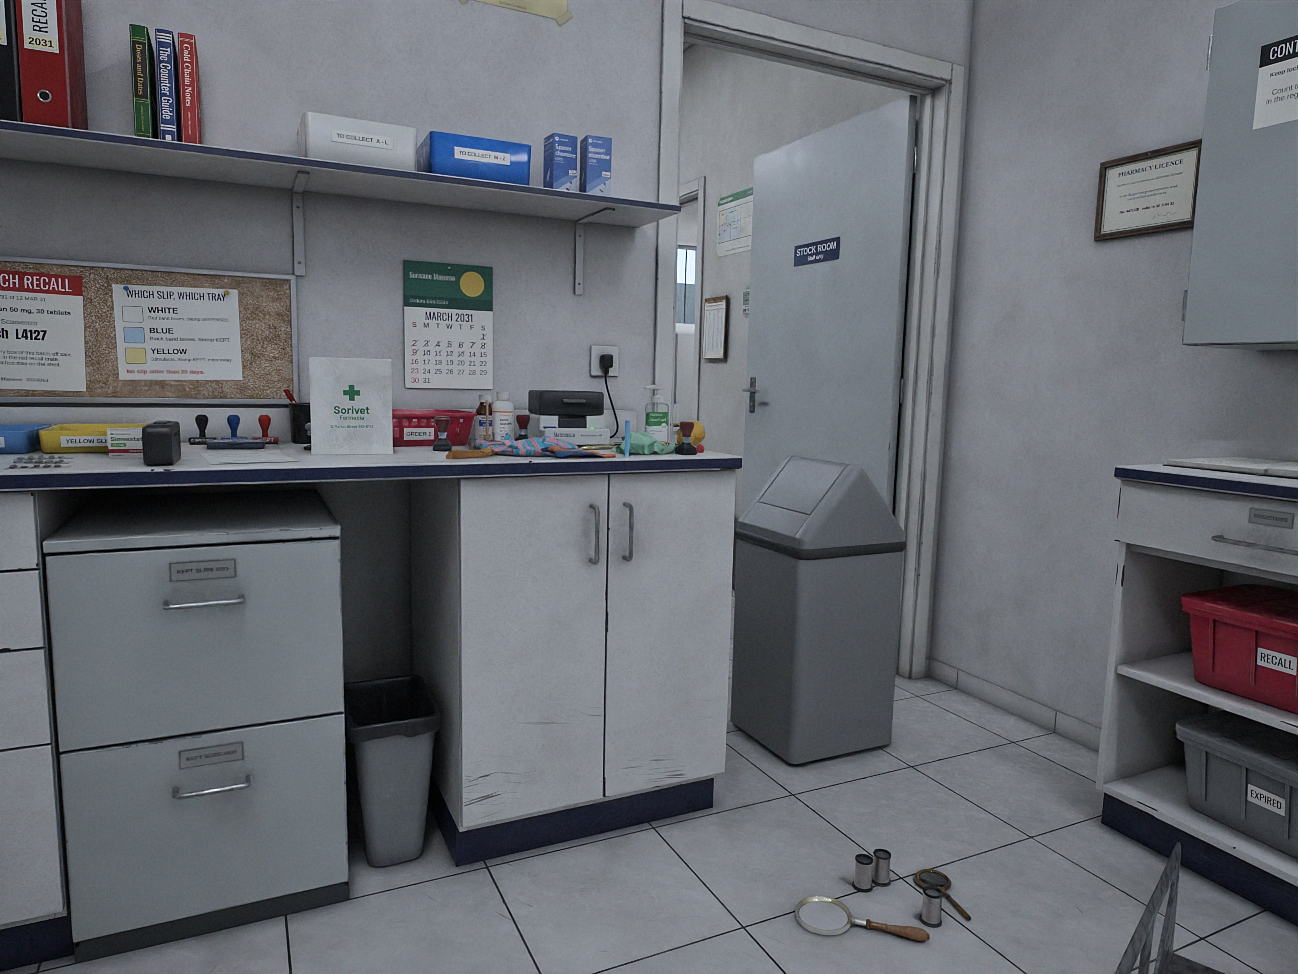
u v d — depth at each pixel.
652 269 2.444
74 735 1.454
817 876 1.844
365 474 1.585
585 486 1.808
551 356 2.343
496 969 1.530
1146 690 2.084
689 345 7.380
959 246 2.933
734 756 2.424
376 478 1.596
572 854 1.906
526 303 2.293
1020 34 2.675
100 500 1.840
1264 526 1.687
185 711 1.526
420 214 2.143
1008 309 2.756
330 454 1.760
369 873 1.814
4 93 1.554
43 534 1.433
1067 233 2.550
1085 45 2.474
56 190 1.808
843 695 2.394
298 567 1.581
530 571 1.777
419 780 1.829
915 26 2.747
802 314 3.527
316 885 1.670
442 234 2.173
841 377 3.312
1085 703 2.551
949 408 3.001
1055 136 2.575
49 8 1.567
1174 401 2.275
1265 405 2.072
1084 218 2.497
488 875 1.818
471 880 1.799
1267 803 1.773
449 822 1.891
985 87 2.807
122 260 1.876
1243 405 2.118
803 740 2.350
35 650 1.407
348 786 2.193
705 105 4.463
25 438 1.618
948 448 3.012
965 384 2.931
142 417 1.916
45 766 1.434
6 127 1.552
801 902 1.735
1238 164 1.828
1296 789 1.715
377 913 1.680
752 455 3.910
